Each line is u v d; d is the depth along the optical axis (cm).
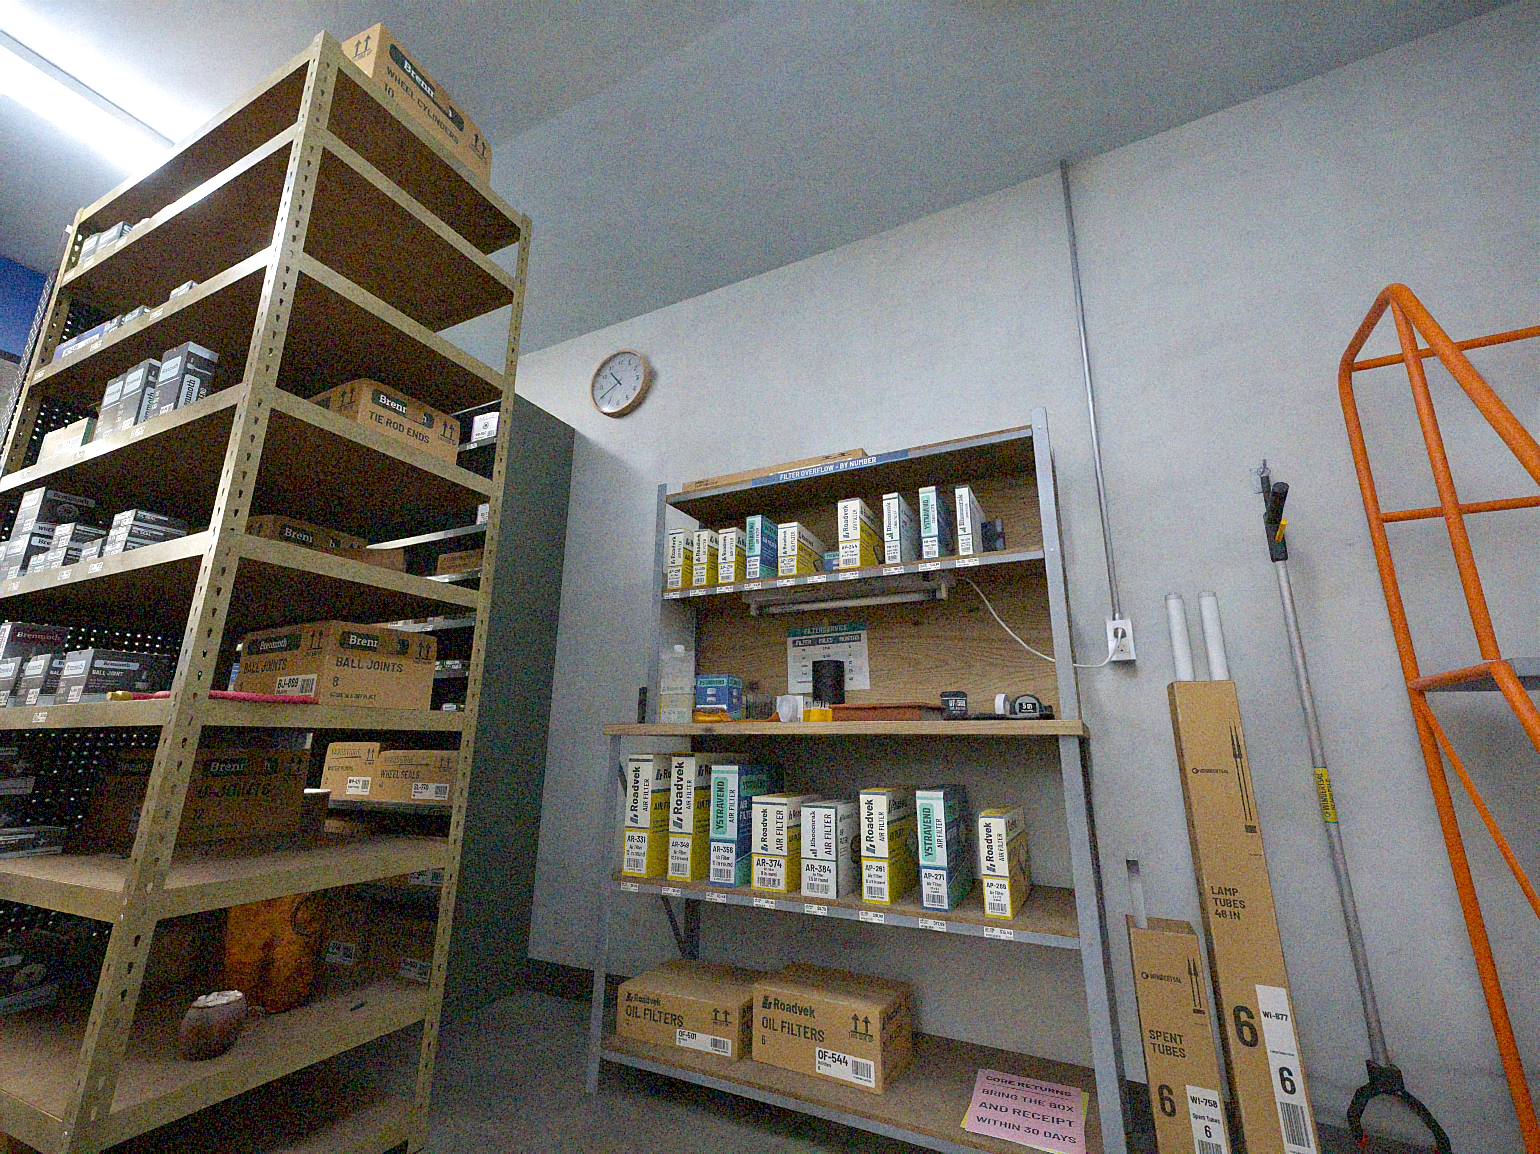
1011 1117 137.9
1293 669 160.6
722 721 184.8
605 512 273.8
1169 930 156.9
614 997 221.6
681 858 174.7
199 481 181.0
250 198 168.8
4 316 277.5
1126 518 184.3
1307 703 154.7
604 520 273.0
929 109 202.3
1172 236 196.1
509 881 237.0
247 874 123.9
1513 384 154.9
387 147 179.1
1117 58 187.0
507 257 266.3
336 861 137.0
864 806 156.2
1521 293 158.1
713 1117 157.6
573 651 264.5
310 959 147.1
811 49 189.5
